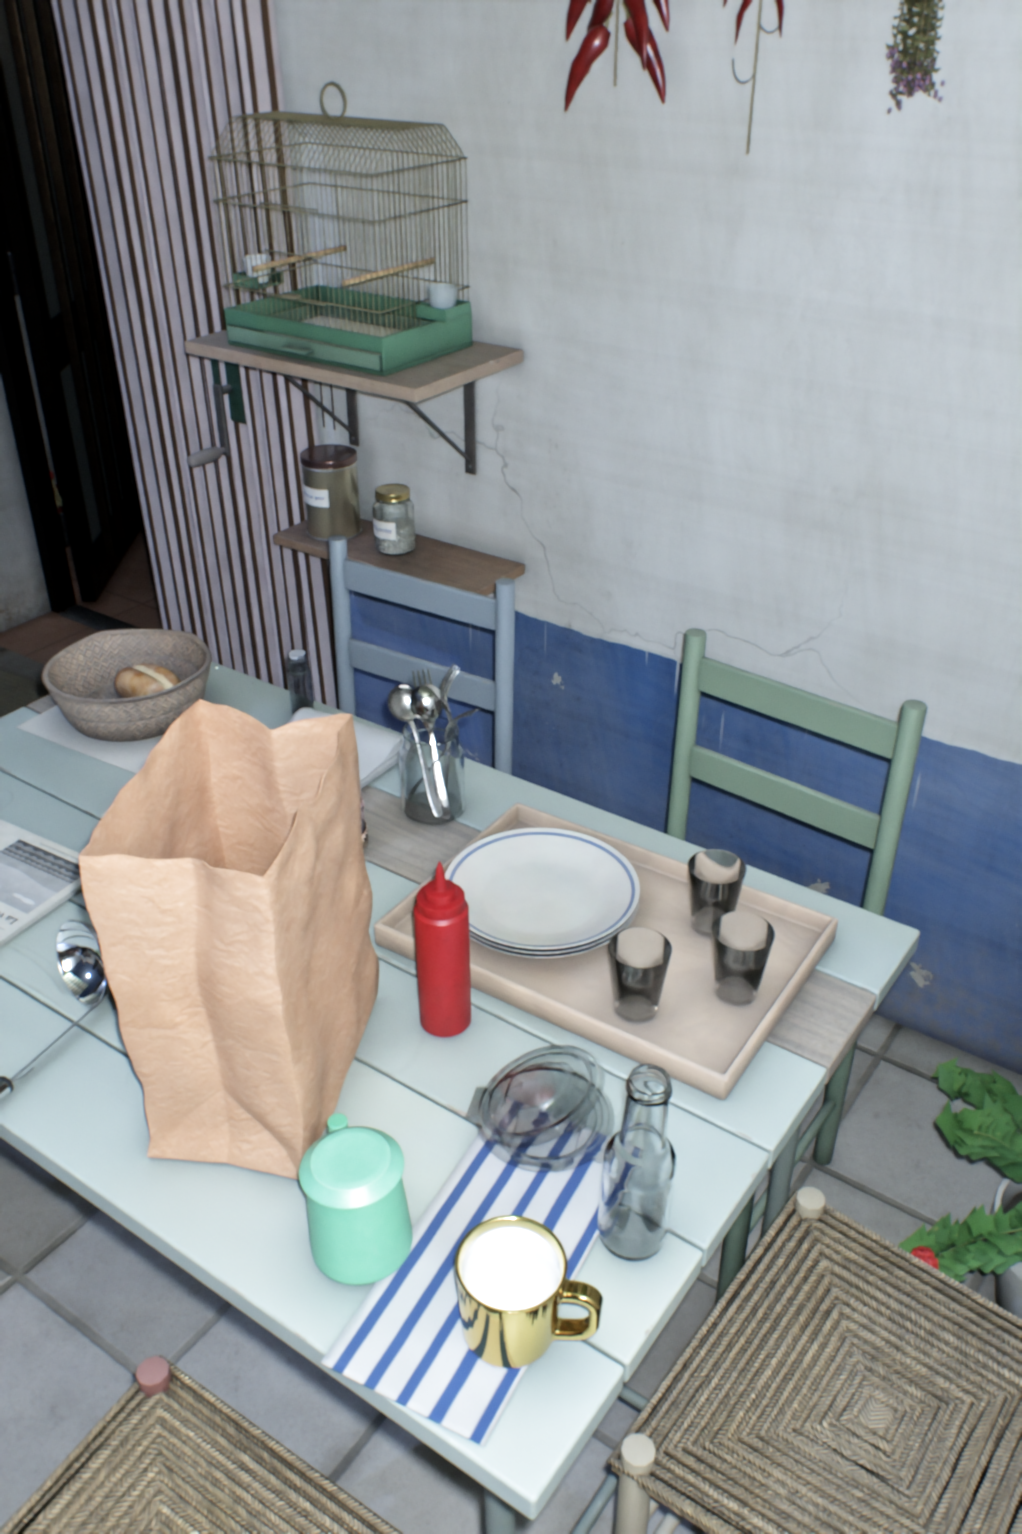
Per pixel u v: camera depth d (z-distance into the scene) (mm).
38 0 3479
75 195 3743
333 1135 1079
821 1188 2081
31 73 3498
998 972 2223
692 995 1378
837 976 1418
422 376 2075
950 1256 1671
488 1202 1155
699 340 2024
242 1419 1298
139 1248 1986
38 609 3888
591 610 2392
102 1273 1948
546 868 1545
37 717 1899
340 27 2150
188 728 1203
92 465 3889
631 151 1951
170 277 2566
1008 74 1617
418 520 2546
